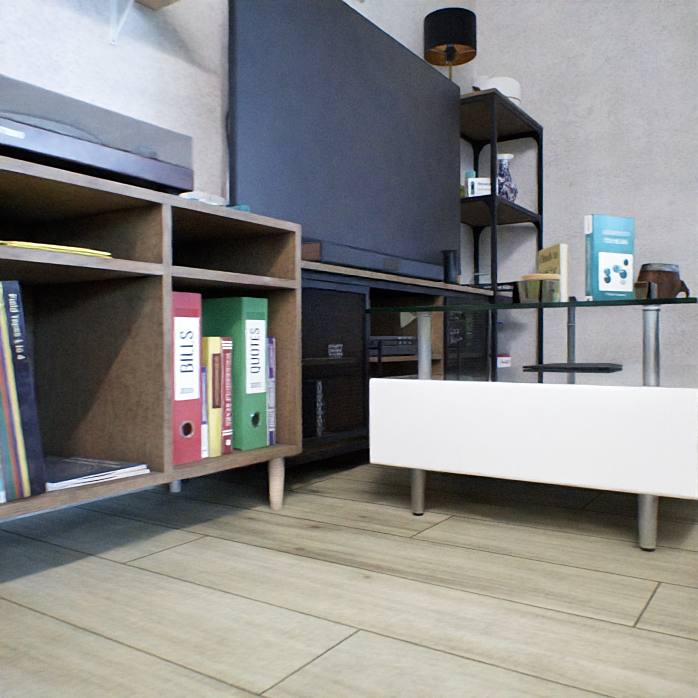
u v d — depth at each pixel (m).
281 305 1.494
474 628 0.856
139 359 1.202
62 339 1.328
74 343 1.306
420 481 1.407
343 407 1.808
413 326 2.380
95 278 1.225
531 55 3.235
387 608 0.921
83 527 1.330
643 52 2.960
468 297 2.496
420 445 1.356
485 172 3.370
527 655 0.781
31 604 0.937
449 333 2.344
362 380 1.886
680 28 2.877
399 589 0.992
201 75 1.845
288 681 0.723
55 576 1.050
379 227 2.187
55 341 1.341
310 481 1.766
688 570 1.068
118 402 1.235
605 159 3.053
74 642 0.818
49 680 0.725
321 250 1.706
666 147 2.913
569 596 0.962
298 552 1.169
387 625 0.866
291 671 0.745
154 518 1.398
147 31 1.692
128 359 1.219
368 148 2.130
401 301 2.406
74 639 0.826
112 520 1.382
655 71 2.934
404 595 0.968
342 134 2.010
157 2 1.664
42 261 0.979
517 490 1.650
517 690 0.702
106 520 1.382
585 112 3.099
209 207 1.255
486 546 1.199
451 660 0.770
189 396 1.274
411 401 1.366
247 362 1.408
